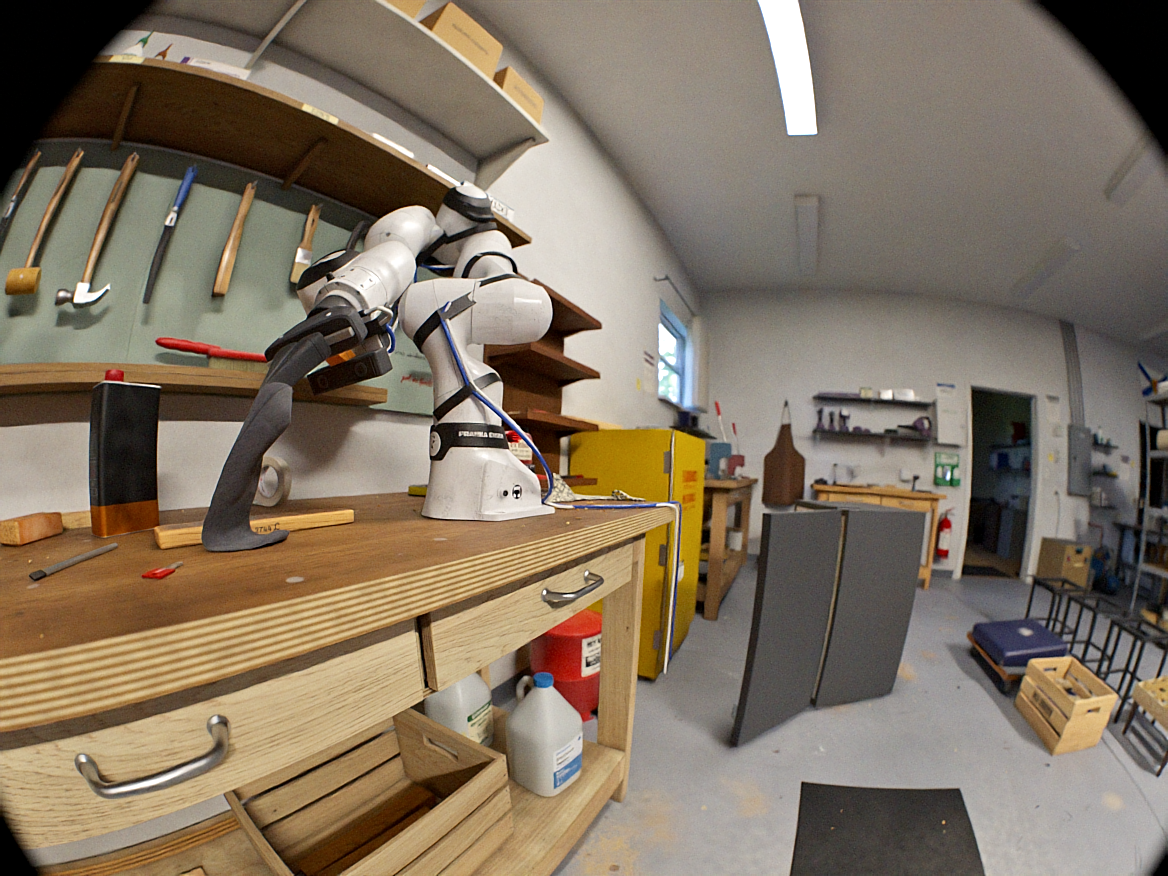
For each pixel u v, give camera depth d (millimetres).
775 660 1237
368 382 914
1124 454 1834
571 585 650
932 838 607
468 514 578
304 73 449
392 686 341
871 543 1349
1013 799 579
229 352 539
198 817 429
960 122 875
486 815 589
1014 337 2581
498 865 575
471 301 561
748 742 1273
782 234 2744
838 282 3377
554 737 791
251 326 607
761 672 1207
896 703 1359
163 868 221
